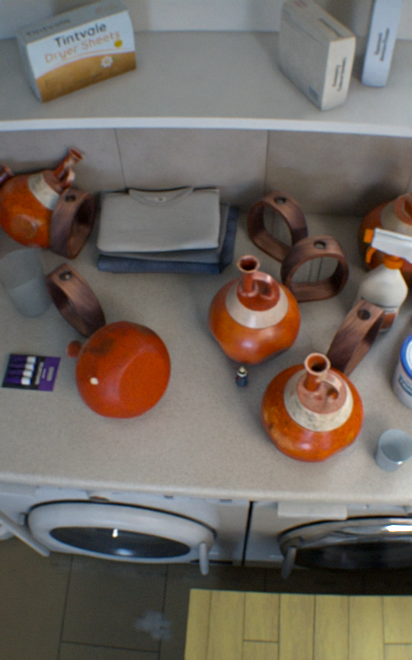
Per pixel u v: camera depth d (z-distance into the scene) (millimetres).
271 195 1125
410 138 1089
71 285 1027
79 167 1220
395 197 1227
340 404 891
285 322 1013
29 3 906
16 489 1121
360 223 1277
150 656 1615
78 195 1143
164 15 921
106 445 1022
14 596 1715
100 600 1707
